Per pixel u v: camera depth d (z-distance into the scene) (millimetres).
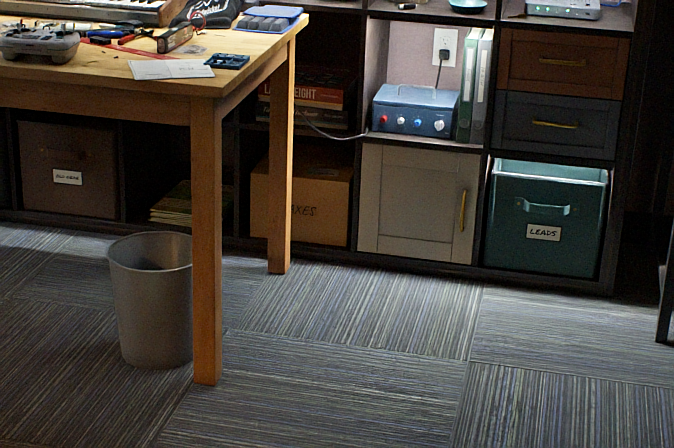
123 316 2663
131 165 3394
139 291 2602
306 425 2502
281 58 2917
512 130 3053
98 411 2522
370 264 3280
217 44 2656
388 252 3259
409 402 2608
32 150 3391
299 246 3308
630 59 2908
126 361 2731
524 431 2514
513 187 3112
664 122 3379
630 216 3496
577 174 3416
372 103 3260
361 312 3018
